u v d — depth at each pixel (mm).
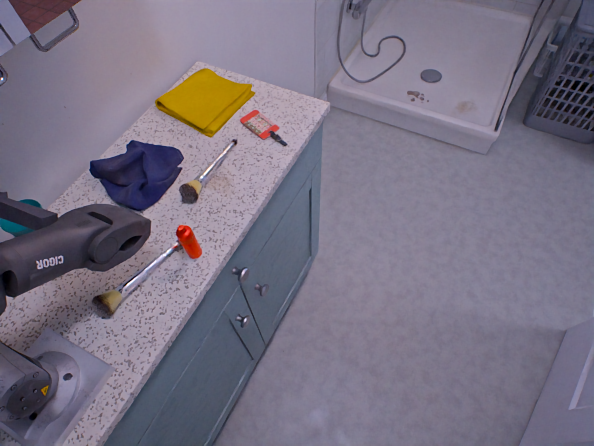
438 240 1652
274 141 837
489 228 1673
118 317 639
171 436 857
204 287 664
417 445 1254
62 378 553
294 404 1334
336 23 1796
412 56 2150
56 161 768
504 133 1964
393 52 2176
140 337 619
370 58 2156
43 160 742
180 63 977
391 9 2390
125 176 784
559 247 1611
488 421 1282
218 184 780
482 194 1770
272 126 852
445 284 1545
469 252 1616
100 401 571
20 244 435
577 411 1043
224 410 1181
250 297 961
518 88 2139
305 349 1432
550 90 1769
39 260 440
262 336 1236
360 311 1500
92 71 762
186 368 765
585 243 1615
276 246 1015
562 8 2170
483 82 2010
